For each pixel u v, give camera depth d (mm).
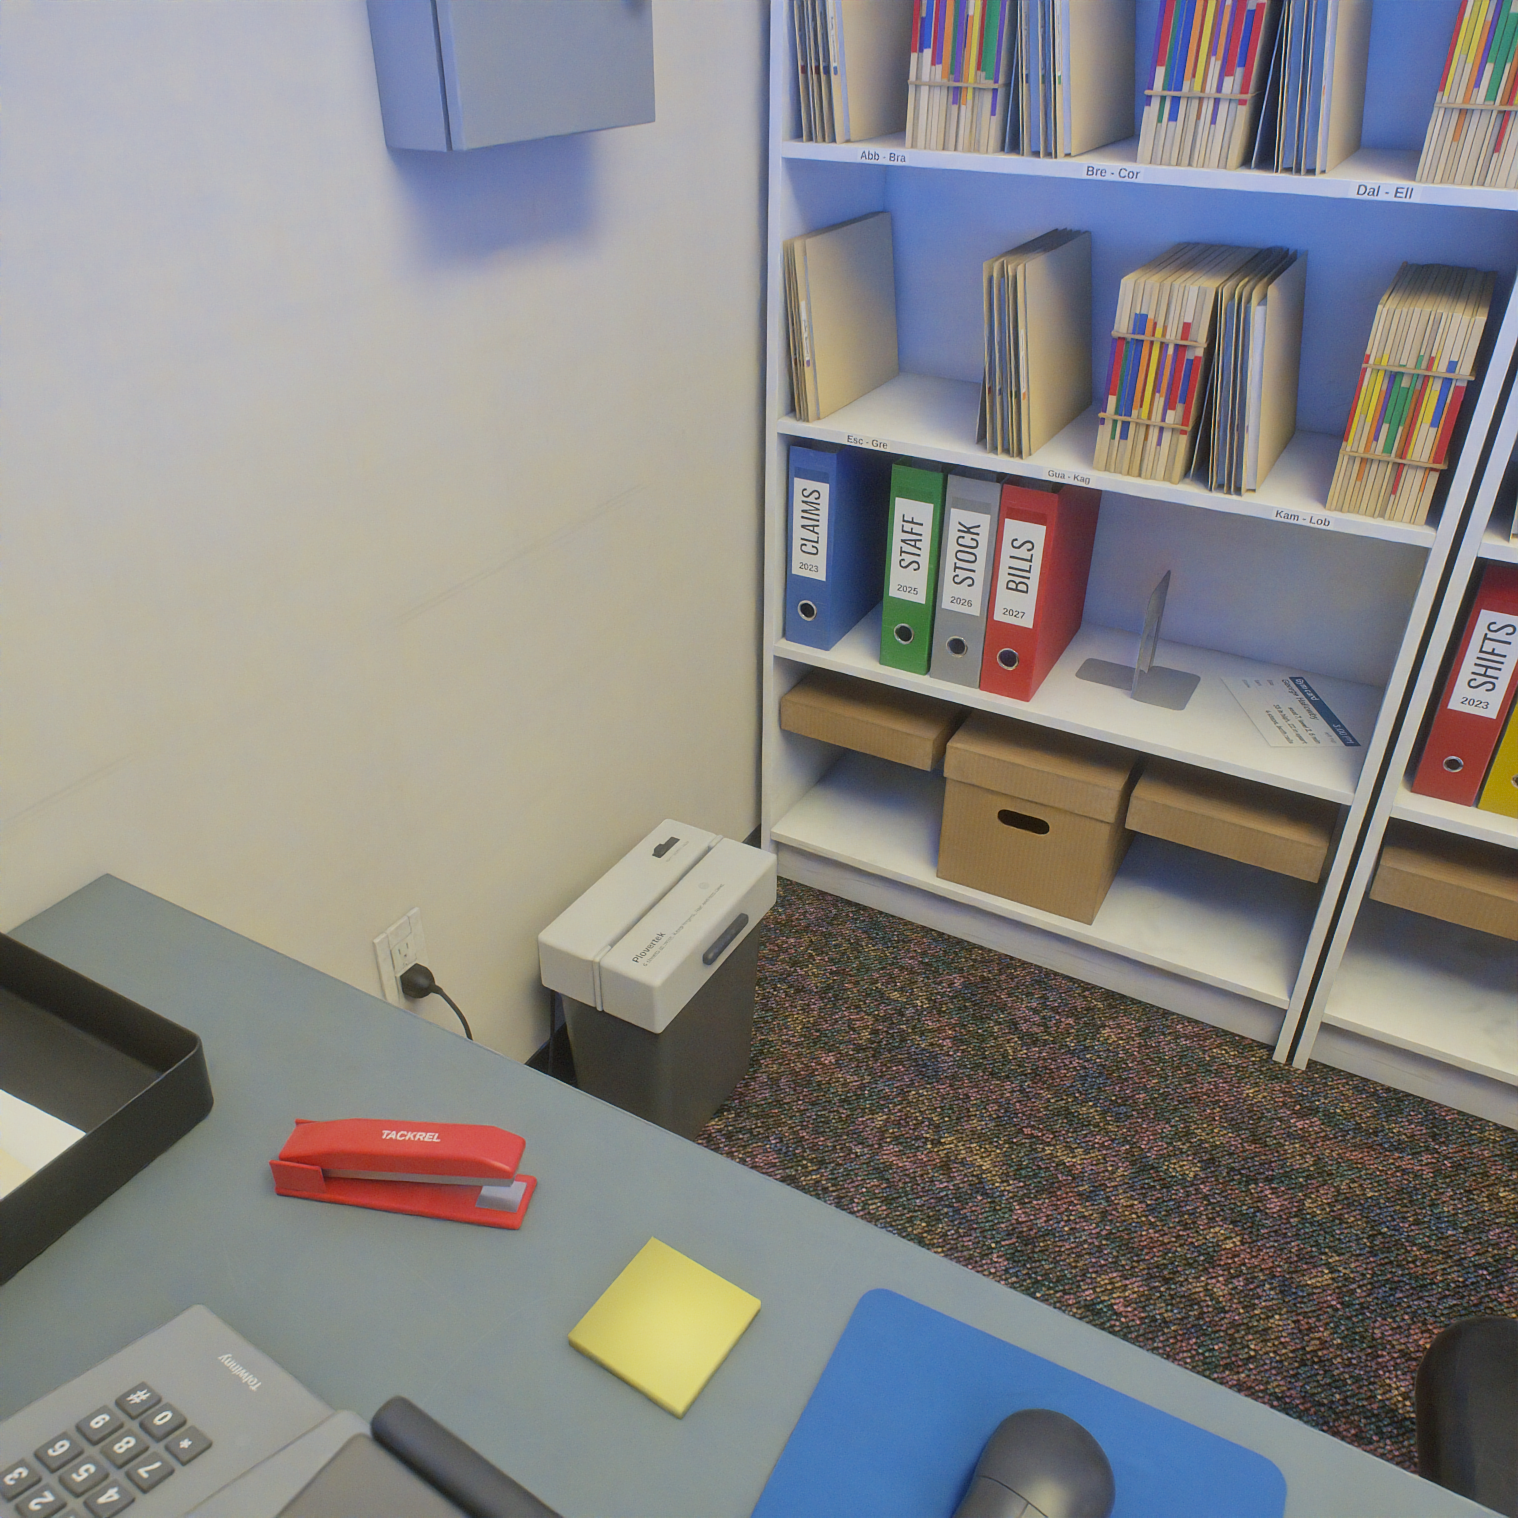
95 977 942
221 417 1035
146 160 920
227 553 1076
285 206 1034
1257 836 1748
